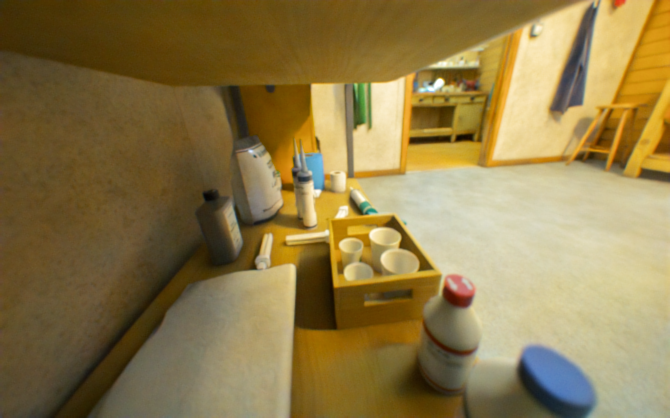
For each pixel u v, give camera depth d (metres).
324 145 1.860
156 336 0.363
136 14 0.163
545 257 0.862
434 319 0.272
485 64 3.711
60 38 0.202
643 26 1.926
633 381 0.467
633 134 2.071
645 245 0.911
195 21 0.178
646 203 1.290
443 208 1.328
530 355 0.156
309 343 0.365
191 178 0.712
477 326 0.260
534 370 0.147
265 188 0.765
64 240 0.347
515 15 0.191
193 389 0.283
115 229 0.434
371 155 1.965
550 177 1.830
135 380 0.295
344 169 1.973
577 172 1.937
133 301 0.459
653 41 1.901
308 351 0.353
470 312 0.260
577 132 2.244
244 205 0.750
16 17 0.160
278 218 0.820
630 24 1.901
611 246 0.913
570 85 1.921
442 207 1.342
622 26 1.896
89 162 0.396
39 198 0.321
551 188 1.584
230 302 0.415
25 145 0.311
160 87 0.604
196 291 0.457
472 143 3.823
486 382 0.180
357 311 0.373
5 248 0.282
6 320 0.277
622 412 0.421
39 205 0.320
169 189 0.602
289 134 1.245
